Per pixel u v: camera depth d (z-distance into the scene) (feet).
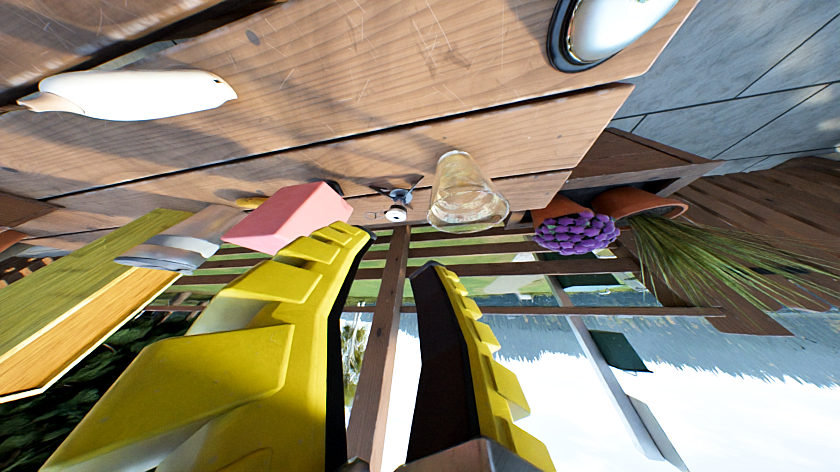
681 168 1.627
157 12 0.418
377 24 0.431
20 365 0.722
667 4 0.339
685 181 1.784
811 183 2.624
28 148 0.773
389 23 0.429
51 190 1.045
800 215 2.314
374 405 1.504
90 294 0.841
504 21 0.425
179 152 0.785
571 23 0.395
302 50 0.475
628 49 0.467
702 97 2.158
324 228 0.172
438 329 0.180
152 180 0.960
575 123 0.649
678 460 1.915
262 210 0.638
